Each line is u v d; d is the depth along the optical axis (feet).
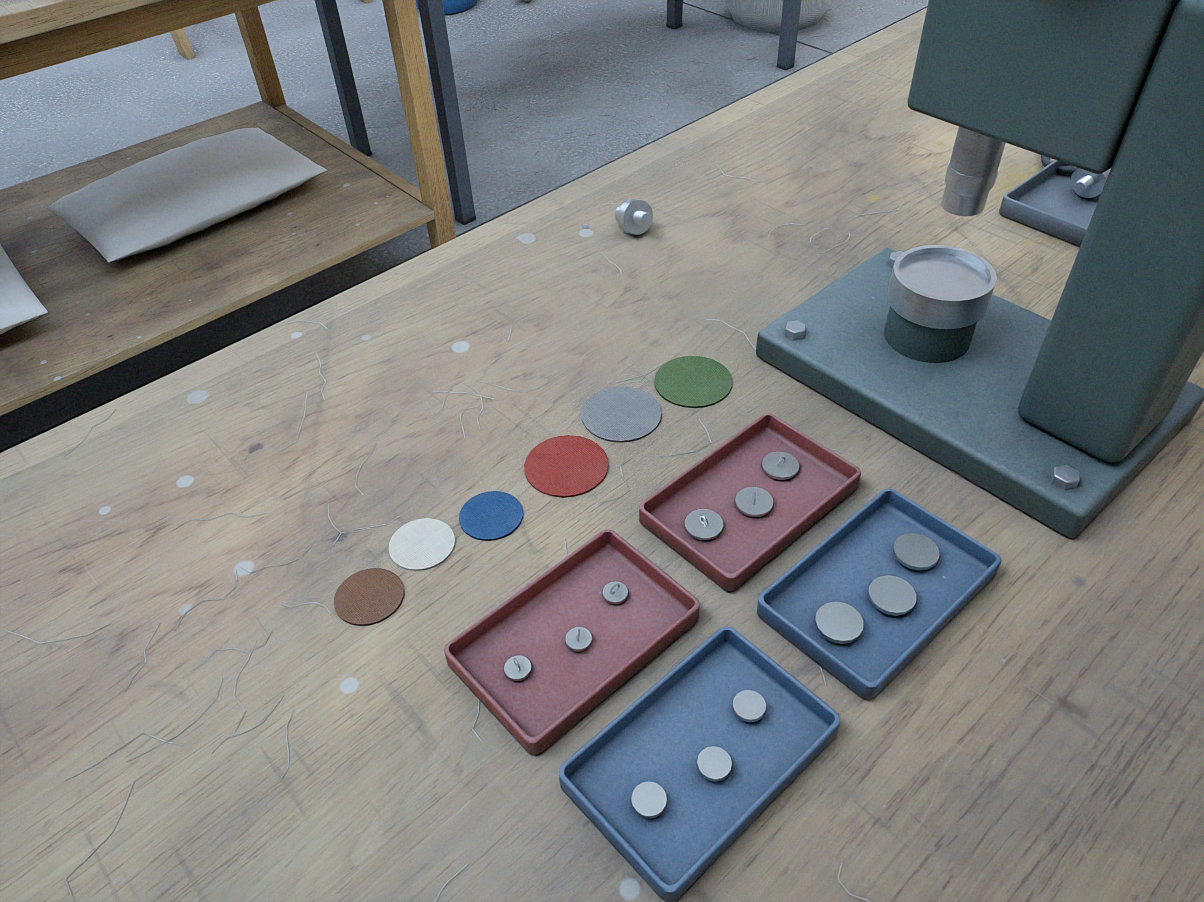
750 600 1.557
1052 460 1.660
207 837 1.311
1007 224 2.333
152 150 7.469
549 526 1.689
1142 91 1.307
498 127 9.145
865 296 2.026
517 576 1.611
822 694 1.429
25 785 1.378
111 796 1.360
